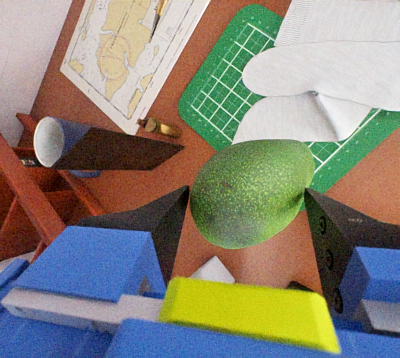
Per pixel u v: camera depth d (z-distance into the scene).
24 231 0.421
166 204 0.113
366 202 0.249
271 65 0.281
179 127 0.353
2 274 0.088
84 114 0.451
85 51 0.435
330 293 0.087
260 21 0.286
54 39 0.470
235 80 0.305
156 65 0.362
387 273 0.061
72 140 0.354
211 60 0.319
